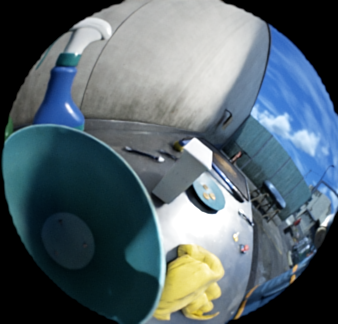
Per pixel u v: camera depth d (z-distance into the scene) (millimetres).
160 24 129
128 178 96
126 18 74
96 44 102
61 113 83
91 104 222
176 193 211
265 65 730
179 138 637
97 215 117
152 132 488
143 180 256
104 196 115
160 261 50
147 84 298
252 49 374
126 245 87
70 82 71
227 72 496
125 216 101
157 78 301
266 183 2682
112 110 289
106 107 266
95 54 124
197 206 293
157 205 226
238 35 235
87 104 213
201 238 214
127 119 362
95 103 229
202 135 1102
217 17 123
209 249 198
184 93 451
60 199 98
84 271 59
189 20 136
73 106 98
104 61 154
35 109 94
